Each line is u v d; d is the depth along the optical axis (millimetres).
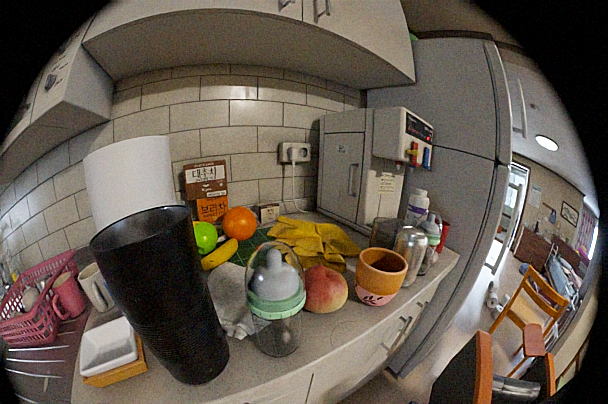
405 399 746
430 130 418
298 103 585
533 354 233
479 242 440
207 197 528
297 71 509
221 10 131
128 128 356
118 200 267
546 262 1288
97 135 298
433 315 651
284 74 500
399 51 318
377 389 841
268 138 608
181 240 130
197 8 102
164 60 263
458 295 537
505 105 173
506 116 193
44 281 200
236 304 297
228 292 326
